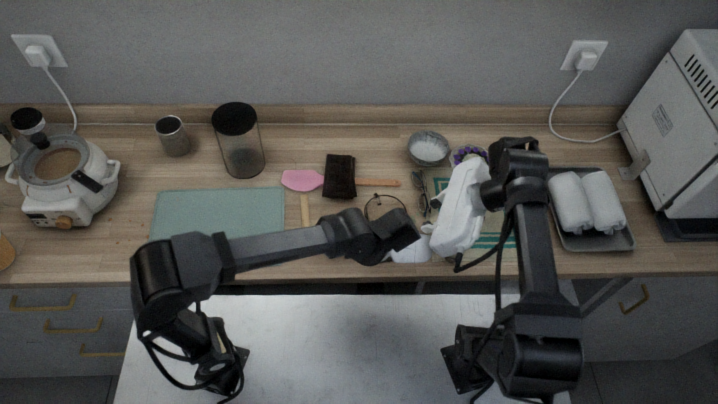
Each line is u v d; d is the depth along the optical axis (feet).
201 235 2.037
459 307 3.393
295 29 3.439
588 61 3.648
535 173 2.235
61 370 5.143
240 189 3.745
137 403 2.955
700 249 3.623
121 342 4.435
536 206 2.166
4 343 4.335
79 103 3.930
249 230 3.543
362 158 3.983
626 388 5.851
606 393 5.808
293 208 3.678
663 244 3.635
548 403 2.077
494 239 3.594
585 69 3.817
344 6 3.299
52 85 3.784
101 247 3.426
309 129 4.139
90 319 3.924
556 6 3.363
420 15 3.381
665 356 5.592
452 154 4.033
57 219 3.298
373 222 2.441
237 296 3.371
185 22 3.357
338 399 3.016
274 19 3.364
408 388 3.071
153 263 1.923
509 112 4.148
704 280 3.729
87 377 5.665
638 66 3.850
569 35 3.573
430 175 3.909
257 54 3.609
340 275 3.380
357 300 3.391
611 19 3.469
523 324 1.884
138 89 3.852
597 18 3.458
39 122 3.651
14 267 3.312
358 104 4.056
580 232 3.620
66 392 5.563
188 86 3.846
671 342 5.119
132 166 3.839
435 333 3.281
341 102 4.057
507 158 2.291
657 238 3.663
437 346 3.231
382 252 2.519
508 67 3.807
